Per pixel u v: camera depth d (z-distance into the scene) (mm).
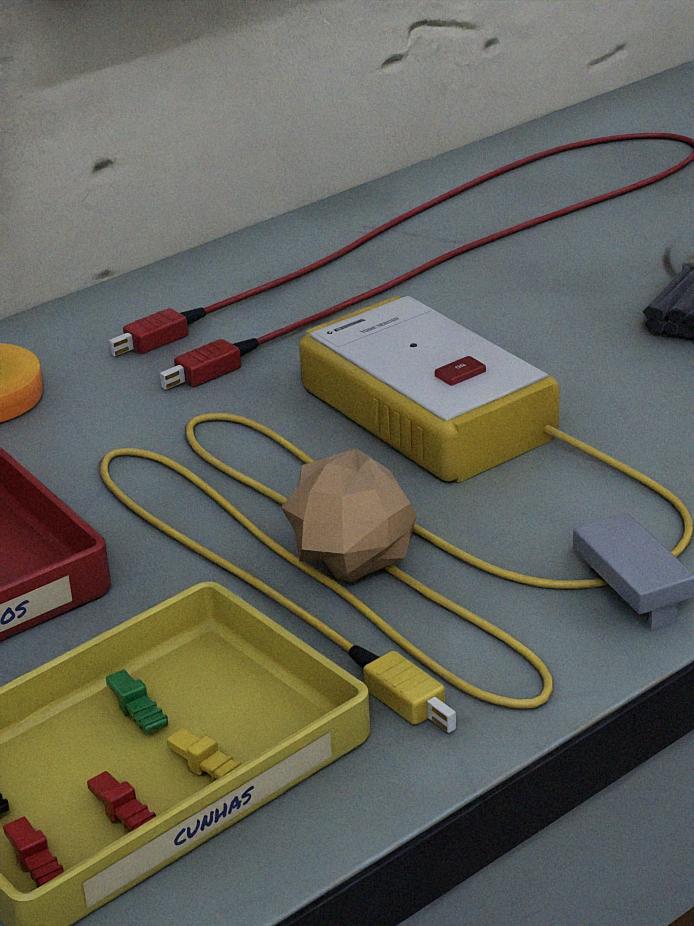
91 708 580
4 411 738
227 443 720
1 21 763
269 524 670
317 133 901
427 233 877
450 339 726
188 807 516
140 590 638
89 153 818
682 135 957
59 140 805
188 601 604
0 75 773
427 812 536
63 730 571
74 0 782
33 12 771
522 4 957
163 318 792
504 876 578
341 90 900
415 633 610
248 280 842
